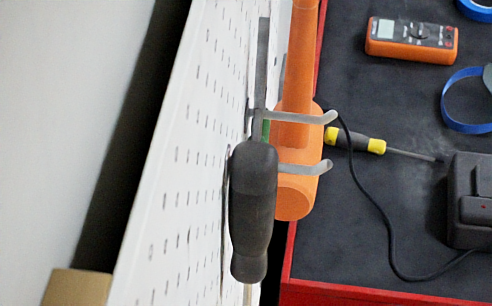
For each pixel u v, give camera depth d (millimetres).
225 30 551
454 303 1698
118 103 433
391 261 1770
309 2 827
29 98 306
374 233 1820
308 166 630
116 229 461
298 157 925
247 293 712
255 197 632
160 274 420
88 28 367
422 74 2121
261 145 631
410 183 1906
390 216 1848
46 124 327
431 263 1776
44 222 339
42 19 310
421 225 1835
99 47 387
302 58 867
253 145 630
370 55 2157
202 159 516
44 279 347
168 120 407
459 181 1836
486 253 1794
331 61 2143
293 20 846
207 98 507
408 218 1846
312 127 958
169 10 533
